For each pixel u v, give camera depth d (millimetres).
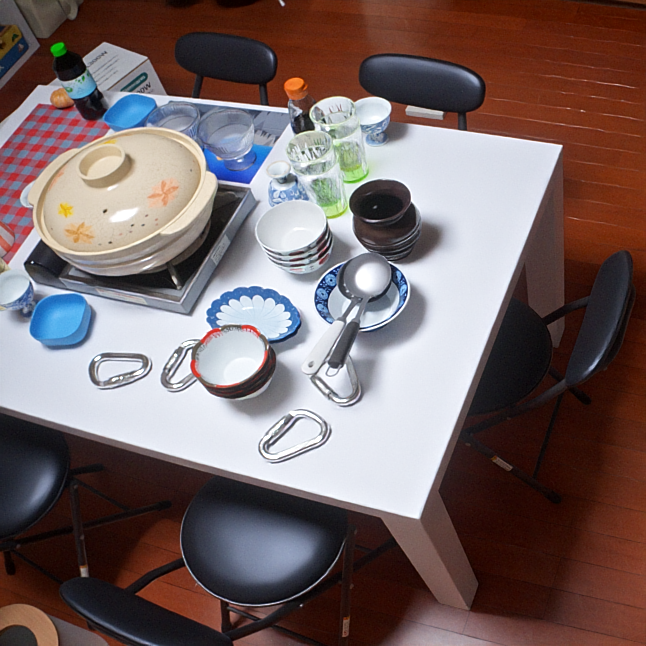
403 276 1322
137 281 1373
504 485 1935
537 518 1888
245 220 1491
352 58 2783
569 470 1946
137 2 3091
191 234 1312
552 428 1908
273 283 1411
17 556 1887
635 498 1901
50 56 2948
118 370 1335
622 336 1370
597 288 1456
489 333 1335
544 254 1767
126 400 1303
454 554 1479
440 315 1357
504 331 1629
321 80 2730
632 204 2363
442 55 2762
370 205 1399
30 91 2839
